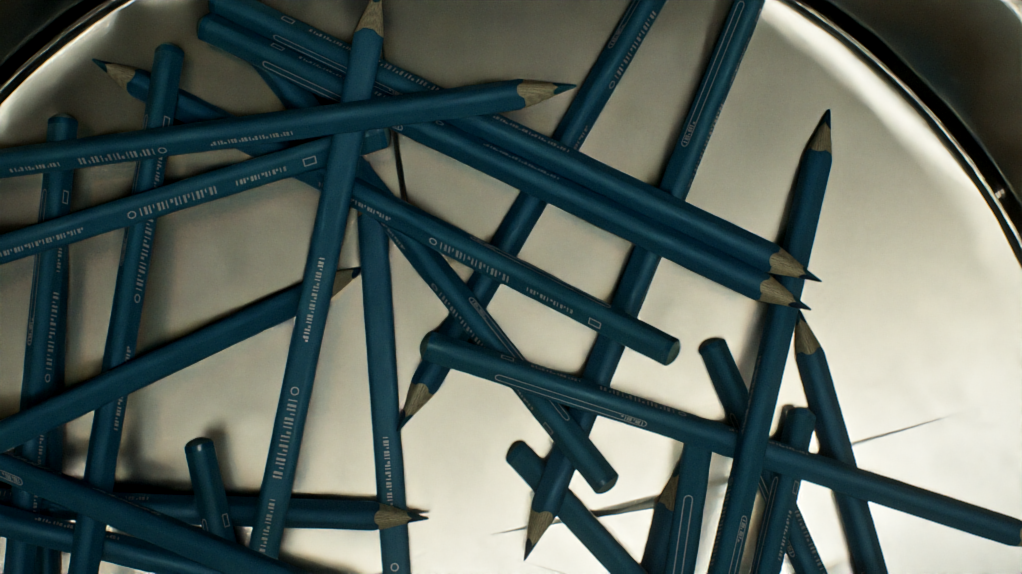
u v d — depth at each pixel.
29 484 0.401
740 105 0.429
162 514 0.389
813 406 0.425
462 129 0.417
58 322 0.414
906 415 0.428
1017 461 0.428
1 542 0.426
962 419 0.429
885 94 0.430
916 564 0.428
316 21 0.429
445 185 0.428
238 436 0.427
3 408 0.427
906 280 0.429
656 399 0.428
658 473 0.428
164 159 0.416
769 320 0.414
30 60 0.425
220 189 0.409
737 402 0.422
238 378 0.427
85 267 0.427
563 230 0.428
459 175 0.428
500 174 0.414
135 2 0.428
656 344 0.400
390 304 0.423
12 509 0.404
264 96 0.428
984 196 0.429
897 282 0.429
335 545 0.427
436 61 0.429
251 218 0.428
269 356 0.427
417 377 0.420
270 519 0.401
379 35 0.409
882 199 0.429
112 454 0.403
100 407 0.403
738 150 0.429
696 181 0.429
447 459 0.427
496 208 0.428
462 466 0.427
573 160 0.412
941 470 0.428
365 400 0.427
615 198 0.413
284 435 0.403
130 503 0.391
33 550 0.408
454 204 0.428
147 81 0.423
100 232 0.407
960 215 0.429
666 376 0.428
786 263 0.409
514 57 0.429
